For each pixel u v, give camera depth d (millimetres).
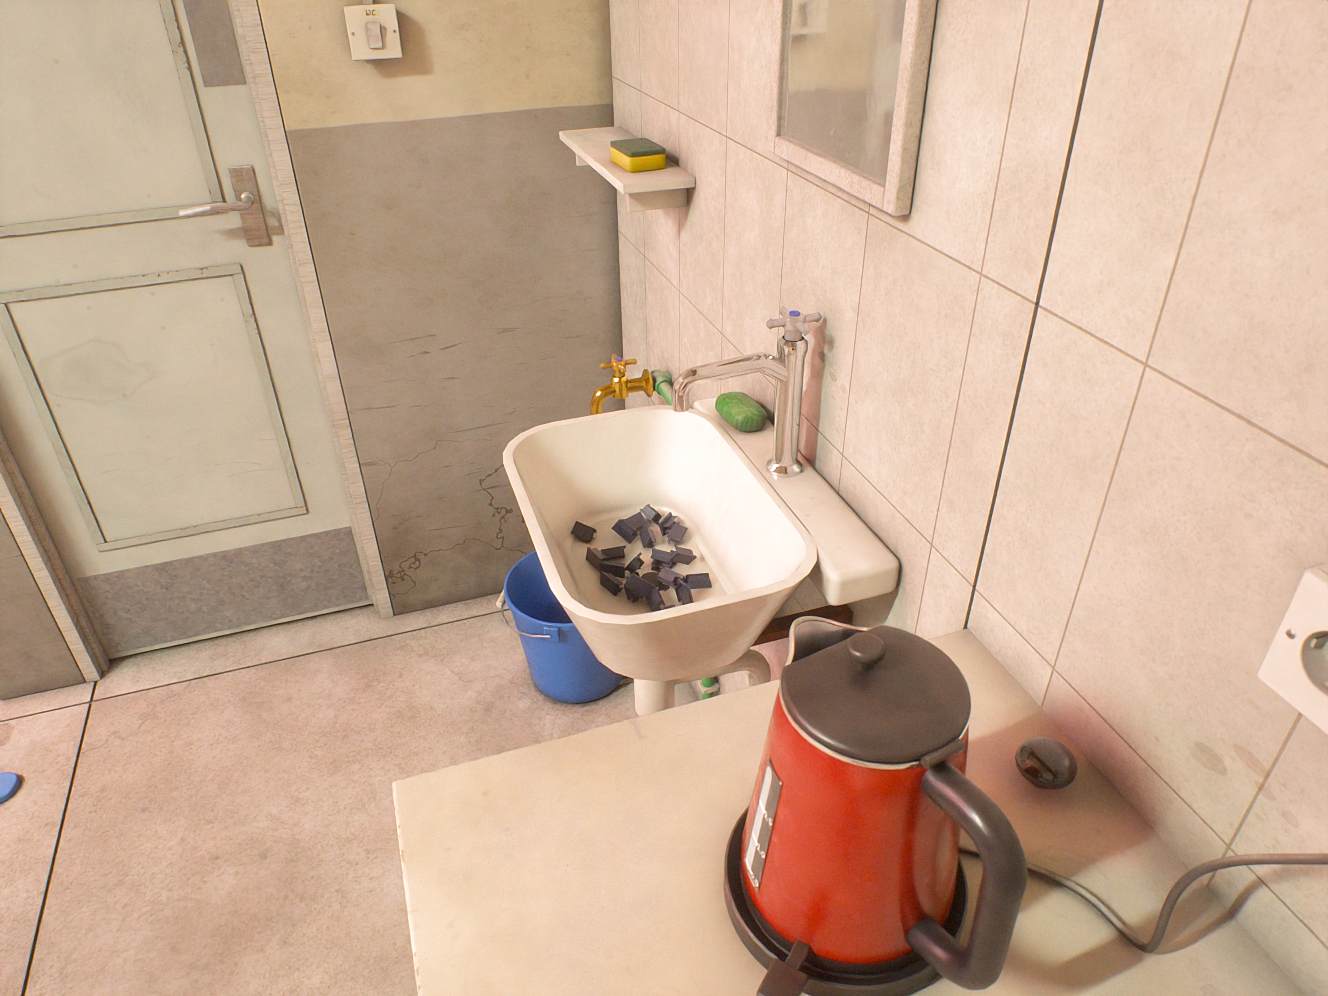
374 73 1621
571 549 1288
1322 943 595
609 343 2059
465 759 1875
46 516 1892
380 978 1489
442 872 706
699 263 1484
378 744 1910
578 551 1284
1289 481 560
